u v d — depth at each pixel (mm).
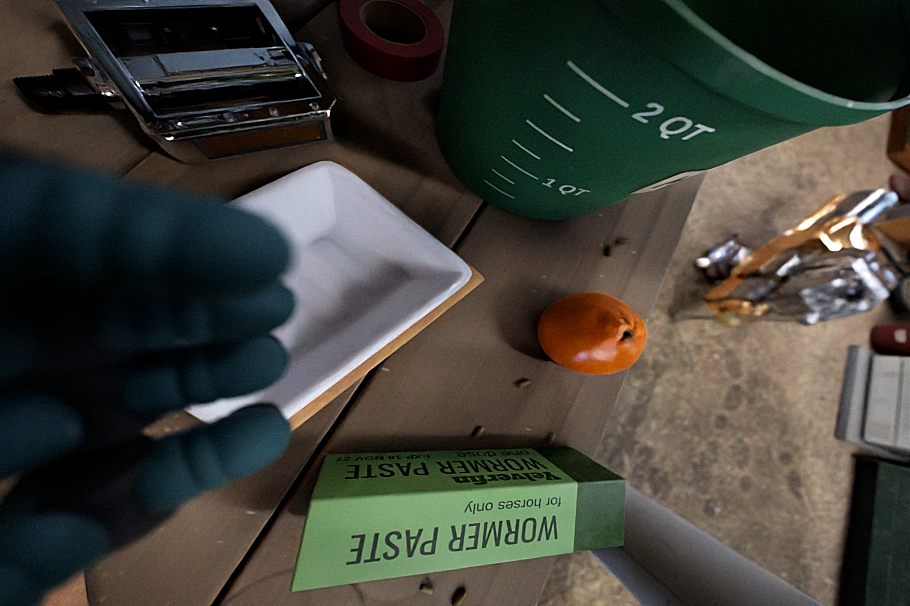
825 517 1505
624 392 1272
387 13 184
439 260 132
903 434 1490
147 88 131
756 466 1424
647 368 1326
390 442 157
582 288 208
